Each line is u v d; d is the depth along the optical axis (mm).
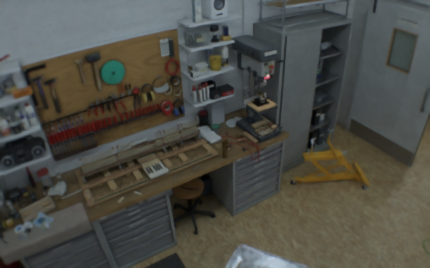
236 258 2257
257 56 3043
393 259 3160
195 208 3883
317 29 3474
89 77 2789
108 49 2772
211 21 2948
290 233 3534
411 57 3844
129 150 3192
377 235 3441
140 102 3182
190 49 3001
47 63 2518
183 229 3612
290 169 4455
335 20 3686
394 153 4540
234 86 3840
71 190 2860
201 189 3445
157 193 2889
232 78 3765
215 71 3303
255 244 3424
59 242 2501
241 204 3786
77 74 2713
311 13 3962
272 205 3901
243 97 4005
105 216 2699
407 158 4367
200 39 3023
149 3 2804
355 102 4885
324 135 4828
